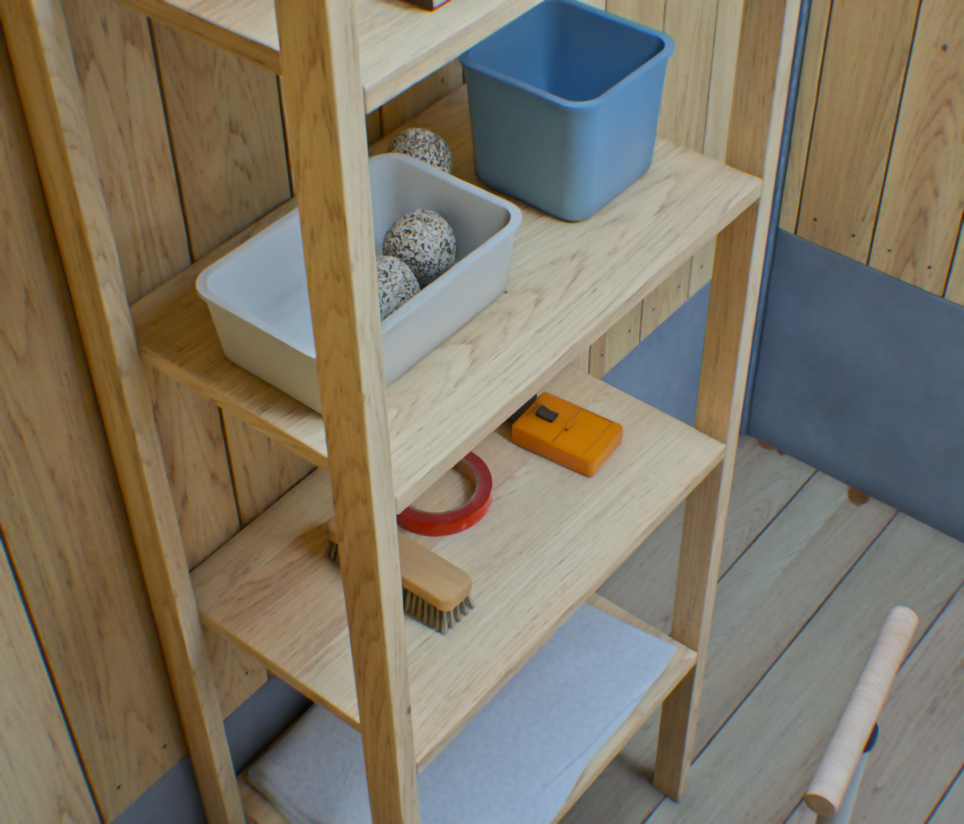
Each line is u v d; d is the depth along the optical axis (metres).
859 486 2.356
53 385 1.153
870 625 2.170
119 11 1.044
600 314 1.160
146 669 1.416
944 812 1.947
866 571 2.243
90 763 1.409
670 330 2.055
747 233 1.336
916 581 2.228
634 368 2.014
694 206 1.261
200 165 1.177
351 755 1.640
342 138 0.806
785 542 2.287
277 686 1.625
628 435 1.519
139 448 1.197
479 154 1.262
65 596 1.274
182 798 1.569
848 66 1.942
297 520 1.441
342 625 1.348
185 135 1.149
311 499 1.461
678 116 1.795
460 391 1.099
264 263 1.131
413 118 1.364
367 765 1.252
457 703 1.286
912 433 2.223
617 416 1.540
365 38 0.840
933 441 2.206
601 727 1.661
